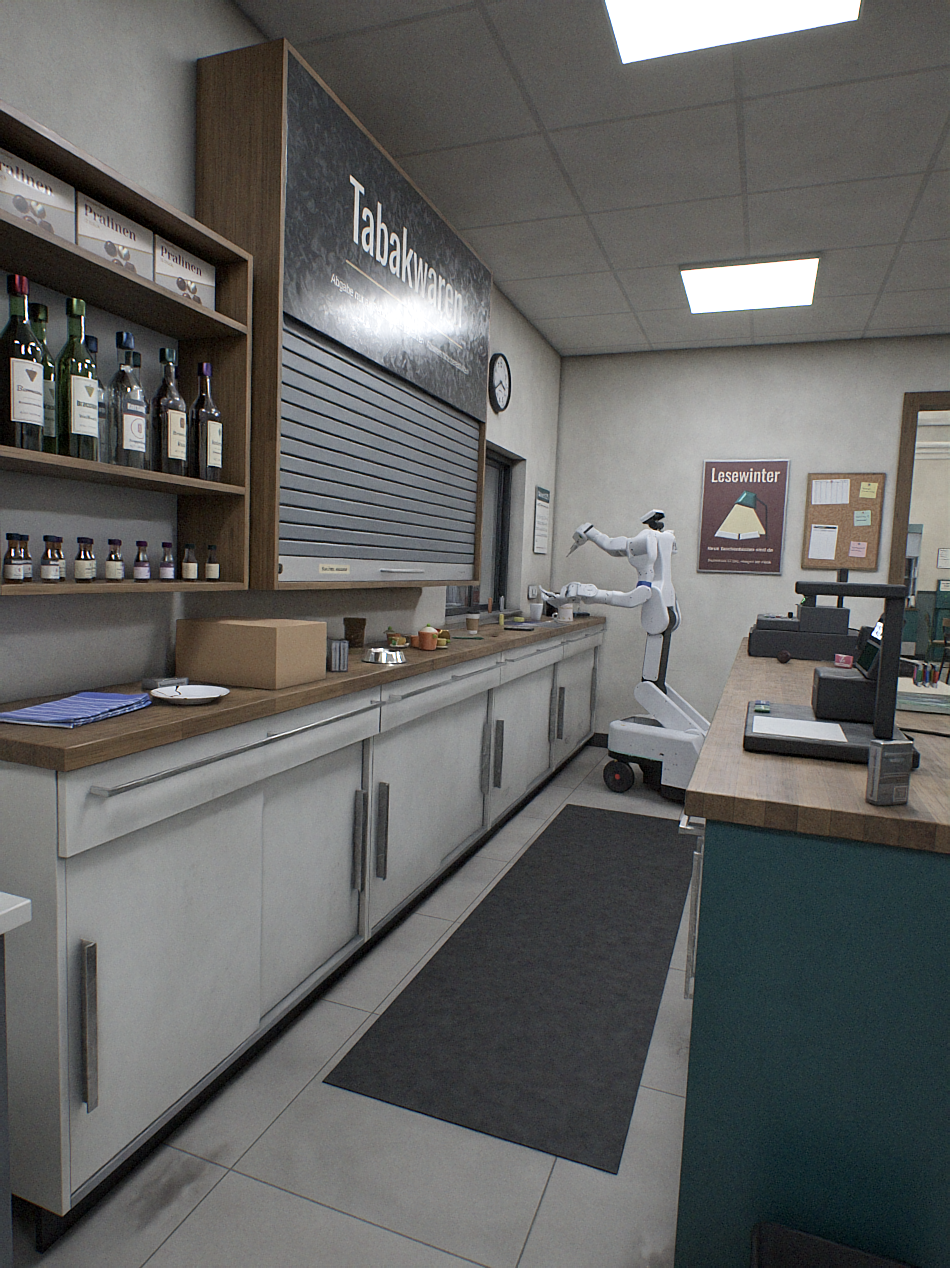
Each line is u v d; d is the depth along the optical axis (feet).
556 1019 6.864
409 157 9.080
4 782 4.189
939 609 40.037
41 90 5.010
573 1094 5.884
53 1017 4.186
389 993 7.199
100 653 5.798
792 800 3.527
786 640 9.821
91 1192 4.681
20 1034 4.291
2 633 5.033
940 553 40.146
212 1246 4.465
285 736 5.659
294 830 6.374
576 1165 5.193
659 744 13.448
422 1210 4.779
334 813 6.971
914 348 14.868
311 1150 5.234
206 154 6.275
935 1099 3.385
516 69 7.388
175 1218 4.644
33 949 4.203
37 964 4.200
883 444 15.178
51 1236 4.417
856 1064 3.492
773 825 3.517
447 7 6.594
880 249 11.060
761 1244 3.541
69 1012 4.248
